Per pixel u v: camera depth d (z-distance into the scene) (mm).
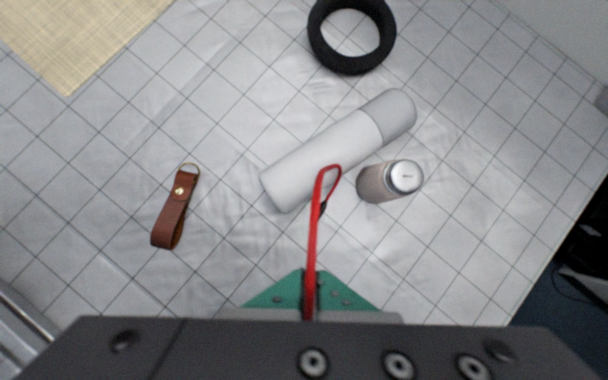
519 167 377
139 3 370
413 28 391
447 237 360
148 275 334
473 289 355
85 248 333
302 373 56
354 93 375
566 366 59
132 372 56
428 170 369
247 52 373
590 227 857
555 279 1192
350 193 359
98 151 347
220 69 368
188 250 340
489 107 385
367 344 64
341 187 360
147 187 345
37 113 347
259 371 57
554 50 401
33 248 329
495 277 358
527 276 361
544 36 398
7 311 296
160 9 370
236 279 339
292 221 351
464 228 363
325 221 353
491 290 356
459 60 390
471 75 388
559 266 1166
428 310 348
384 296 347
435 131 376
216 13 376
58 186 339
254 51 373
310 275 110
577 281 1129
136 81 359
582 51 381
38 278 326
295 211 353
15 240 329
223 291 337
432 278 353
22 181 337
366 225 356
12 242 329
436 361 60
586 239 900
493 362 60
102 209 339
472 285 355
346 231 354
